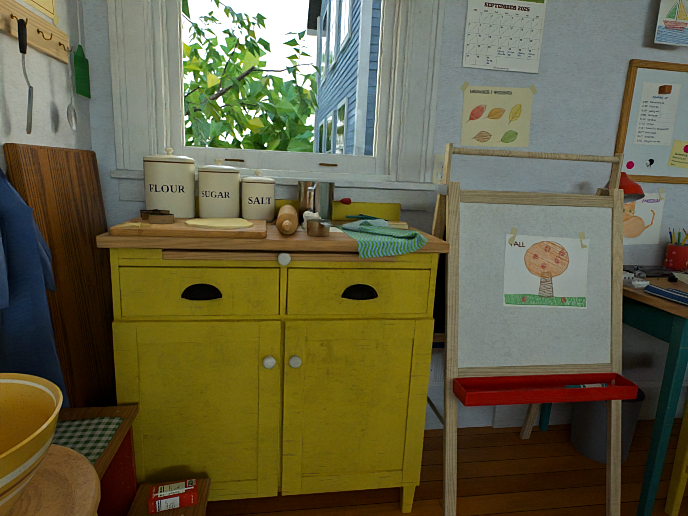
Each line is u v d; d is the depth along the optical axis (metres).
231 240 1.068
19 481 0.455
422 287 1.215
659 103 1.682
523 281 1.281
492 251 1.267
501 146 1.630
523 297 1.281
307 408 1.226
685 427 1.364
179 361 1.141
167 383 1.148
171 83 1.456
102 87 1.385
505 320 1.273
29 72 1.050
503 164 1.647
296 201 1.519
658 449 1.299
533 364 1.287
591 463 1.663
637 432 1.886
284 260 1.093
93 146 1.415
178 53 1.440
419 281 1.210
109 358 1.361
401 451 1.304
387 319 1.204
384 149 1.612
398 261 1.192
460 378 1.239
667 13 1.569
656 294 1.308
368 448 1.284
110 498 1.103
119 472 1.092
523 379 1.272
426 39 1.492
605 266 1.327
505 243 1.271
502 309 1.272
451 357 1.238
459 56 1.539
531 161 1.662
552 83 1.612
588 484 1.547
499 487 1.511
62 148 1.163
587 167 1.704
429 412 1.820
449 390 1.237
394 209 1.580
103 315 1.340
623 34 1.616
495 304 1.268
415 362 1.241
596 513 1.413
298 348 1.177
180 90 1.470
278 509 1.369
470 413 1.853
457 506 1.415
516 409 1.867
